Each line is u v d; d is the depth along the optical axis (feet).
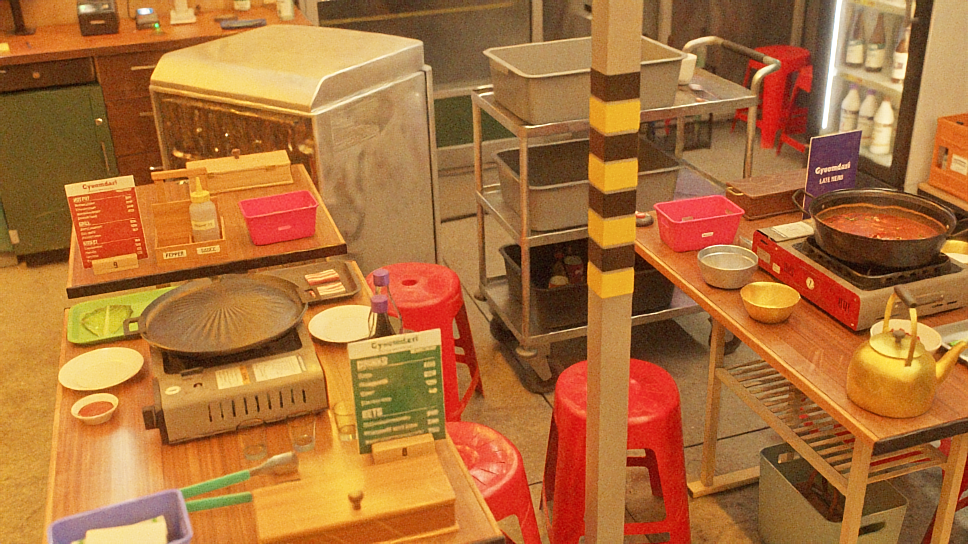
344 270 7.513
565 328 10.169
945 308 6.541
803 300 6.852
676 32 17.416
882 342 5.589
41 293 12.992
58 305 12.657
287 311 6.070
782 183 8.289
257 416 5.615
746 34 17.880
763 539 8.209
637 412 7.337
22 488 9.245
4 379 11.045
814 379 5.940
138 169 13.476
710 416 8.436
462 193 15.642
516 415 10.031
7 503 9.052
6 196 13.078
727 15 17.627
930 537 7.650
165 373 5.713
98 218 7.568
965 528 8.279
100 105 12.990
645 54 10.084
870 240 6.266
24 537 8.617
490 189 10.718
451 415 9.394
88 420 5.730
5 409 10.486
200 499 5.126
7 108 12.651
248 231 8.217
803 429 7.390
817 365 6.082
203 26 13.552
